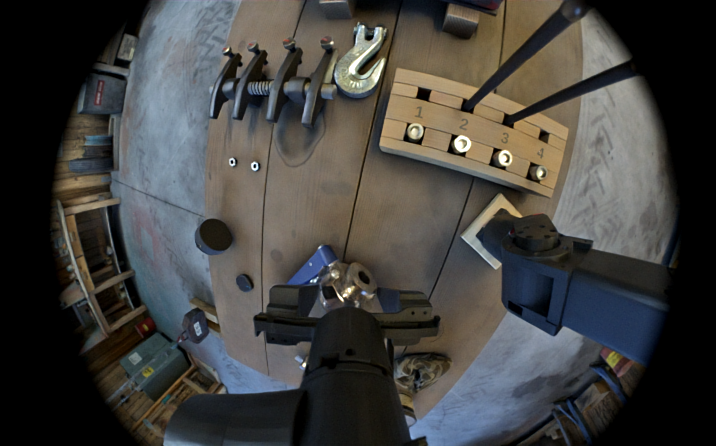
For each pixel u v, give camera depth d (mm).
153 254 1604
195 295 1597
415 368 299
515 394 1329
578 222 876
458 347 301
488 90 122
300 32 206
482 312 276
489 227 215
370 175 249
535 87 179
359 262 285
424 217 252
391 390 76
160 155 1234
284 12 198
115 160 1341
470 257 256
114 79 915
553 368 1187
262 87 186
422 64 200
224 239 285
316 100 177
